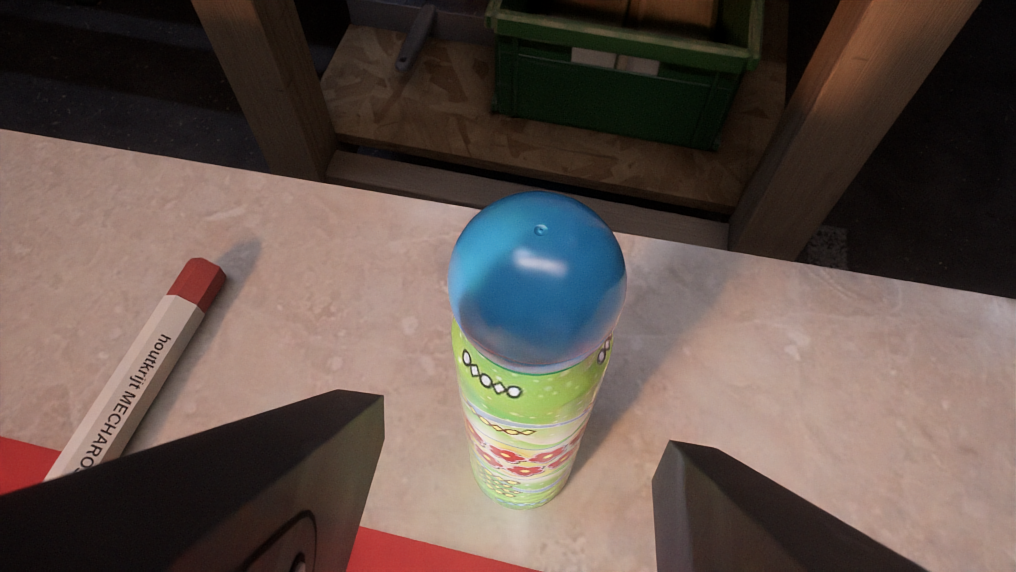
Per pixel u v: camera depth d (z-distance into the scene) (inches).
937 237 42.56
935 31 19.51
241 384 8.41
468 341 4.48
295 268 9.25
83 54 51.27
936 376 8.41
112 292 9.07
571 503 7.67
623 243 9.42
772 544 2.16
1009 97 48.54
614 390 8.34
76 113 48.24
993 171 45.17
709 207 32.83
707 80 30.14
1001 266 41.47
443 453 7.96
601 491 7.73
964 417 8.15
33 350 8.65
